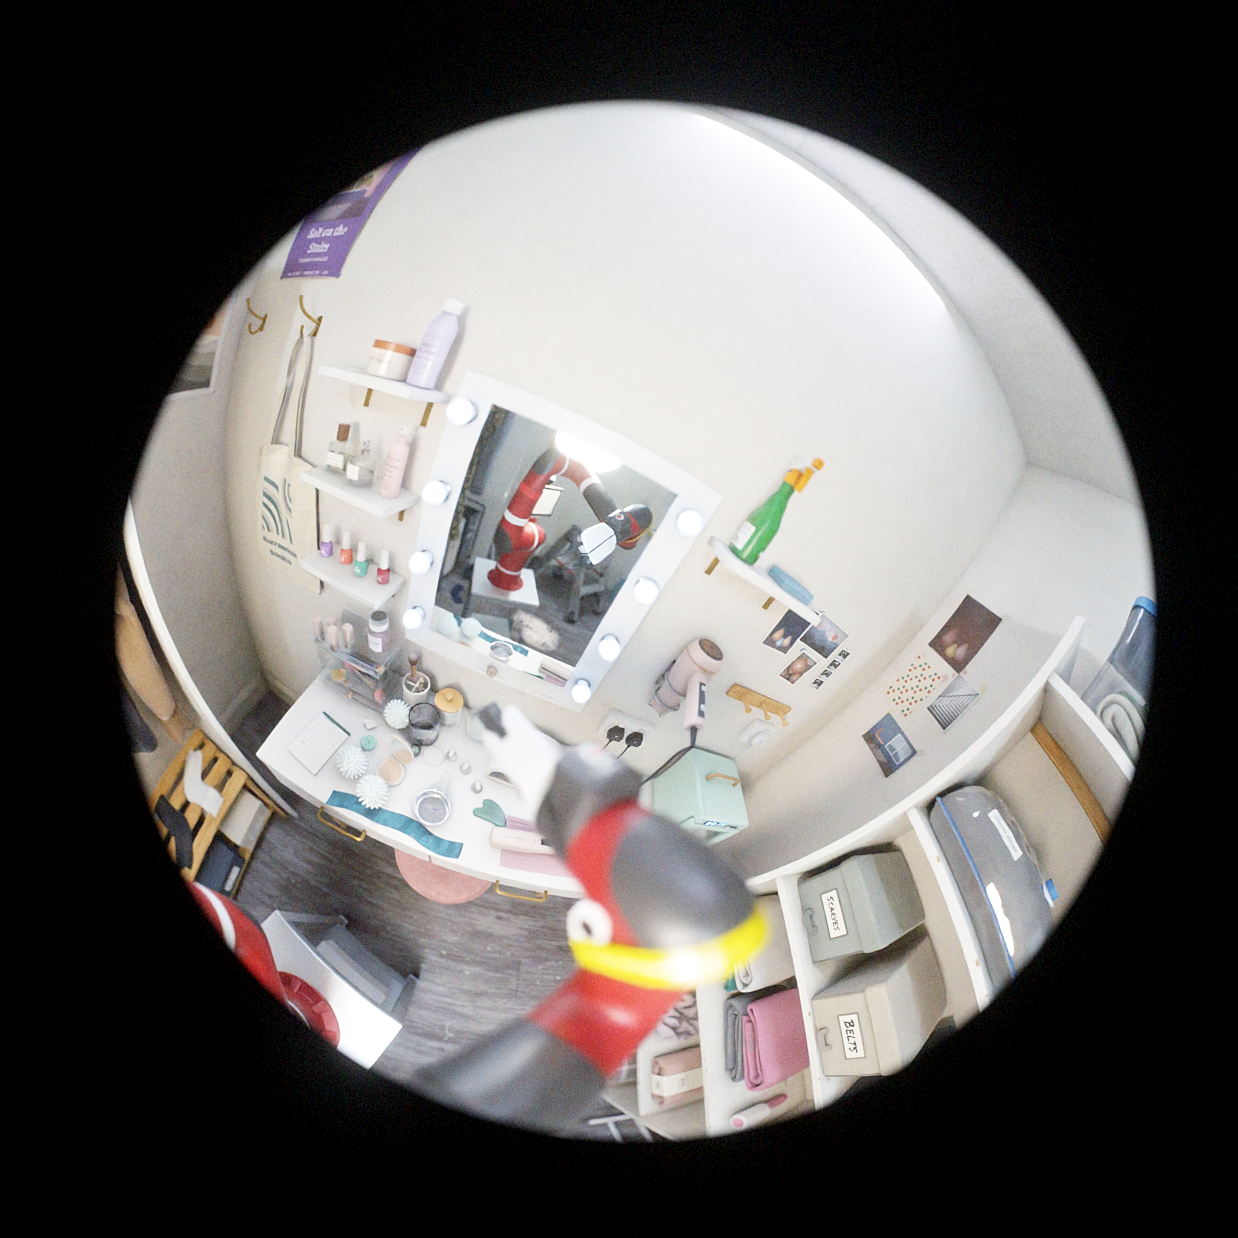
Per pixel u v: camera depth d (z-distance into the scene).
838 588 0.640
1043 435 0.255
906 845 0.482
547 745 0.257
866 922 0.290
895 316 0.287
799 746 0.995
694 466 0.503
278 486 0.393
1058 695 0.170
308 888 0.446
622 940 0.123
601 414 0.451
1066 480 0.251
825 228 0.201
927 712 0.611
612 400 0.438
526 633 0.632
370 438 0.421
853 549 0.585
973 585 0.572
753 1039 0.252
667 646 0.718
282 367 0.258
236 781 0.346
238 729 0.599
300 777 0.377
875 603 0.664
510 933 0.785
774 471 0.504
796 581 0.578
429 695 0.767
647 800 0.938
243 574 0.531
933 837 0.283
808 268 0.269
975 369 0.294
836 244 0.220
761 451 0.484
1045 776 0.228
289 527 0.448
